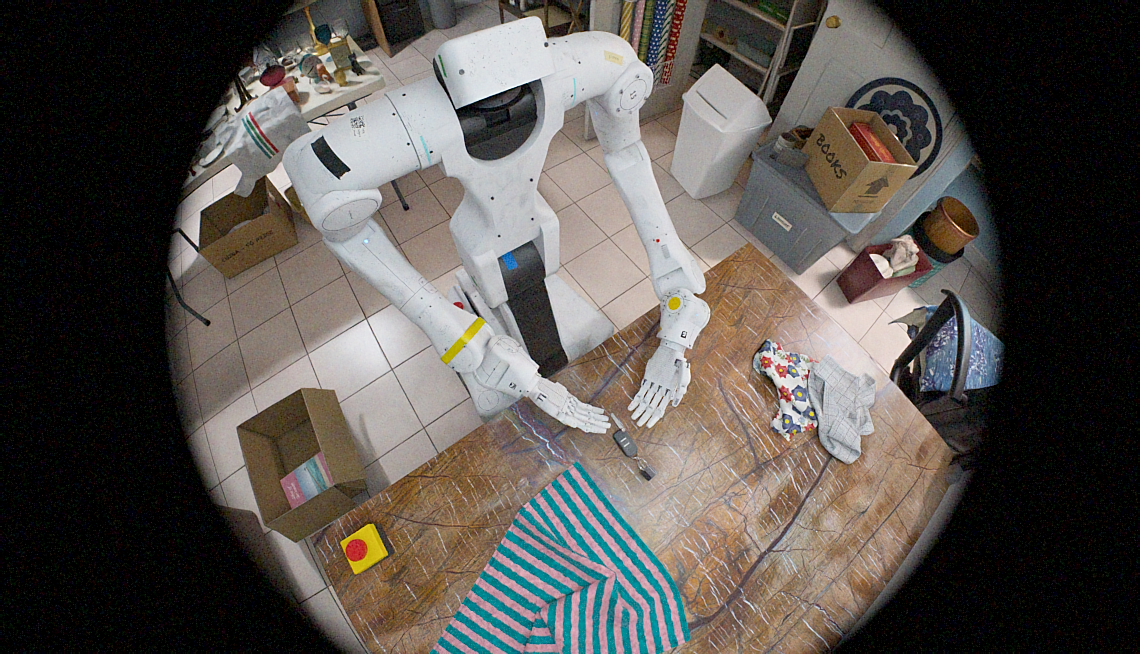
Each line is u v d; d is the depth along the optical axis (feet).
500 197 1.951
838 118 4.561
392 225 6.376
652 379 2.566
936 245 5.441
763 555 2.282
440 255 6.107
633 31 5.885
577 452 2.569
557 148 7.505
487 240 2.211
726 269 3.380
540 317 3.284
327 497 3.687
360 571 1.995
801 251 5.887
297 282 5.742
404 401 4.934
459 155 1.546
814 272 6.303
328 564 2.116
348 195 1.364
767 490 2.486
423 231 6.339
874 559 2.245
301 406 4.404
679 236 6.530
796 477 2.531
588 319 4.266
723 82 5.544
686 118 6.165
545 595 2.129
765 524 2.377
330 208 1.347
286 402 4.155
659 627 2.060
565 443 2.594
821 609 2.101
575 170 7.213
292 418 4.460
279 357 5.113
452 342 2.276
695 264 2.642
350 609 1.997
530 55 1.283
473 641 1.974
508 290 2.762
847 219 4.973
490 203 1.940
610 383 2.817
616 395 2.775
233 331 5.257
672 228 2.647
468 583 2.145
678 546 2.304
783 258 6.256
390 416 4.826
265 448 4.204
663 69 6.969
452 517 2.327
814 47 5.243
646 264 6.205
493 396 3.792
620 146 2.434
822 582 2.189
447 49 1.151
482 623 2.029
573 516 2.361
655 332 3.041
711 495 2.464
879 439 2.672
